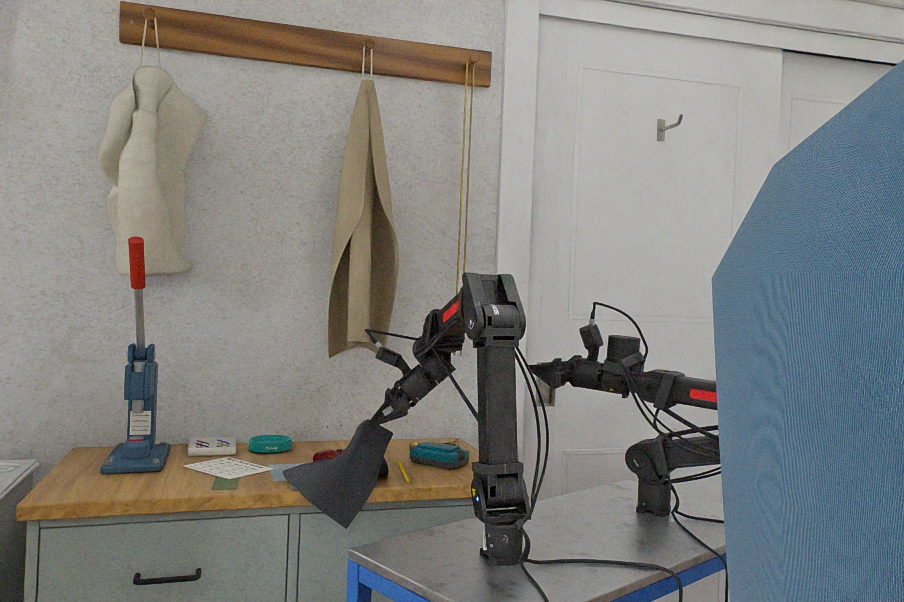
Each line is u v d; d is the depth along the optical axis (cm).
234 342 175.7
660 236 209.4
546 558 115.9
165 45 168.2
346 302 181.4
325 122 180.3
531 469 200.3
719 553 125.0
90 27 165.7
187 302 172.6
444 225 189.3
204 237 173.3
